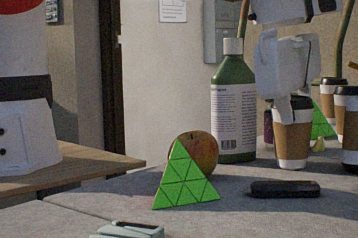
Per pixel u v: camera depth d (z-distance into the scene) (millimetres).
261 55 685
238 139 832
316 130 1036
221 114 822
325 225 542
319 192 641
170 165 631
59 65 2967
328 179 724
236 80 818
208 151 723
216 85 818
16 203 3114
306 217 570
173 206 623
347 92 944
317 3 739
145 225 524
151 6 3672
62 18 2900
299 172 768
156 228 513
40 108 796
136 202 642
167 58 3844
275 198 644
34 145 775
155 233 500
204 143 722
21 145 768
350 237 506
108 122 3036
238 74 820
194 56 4089
